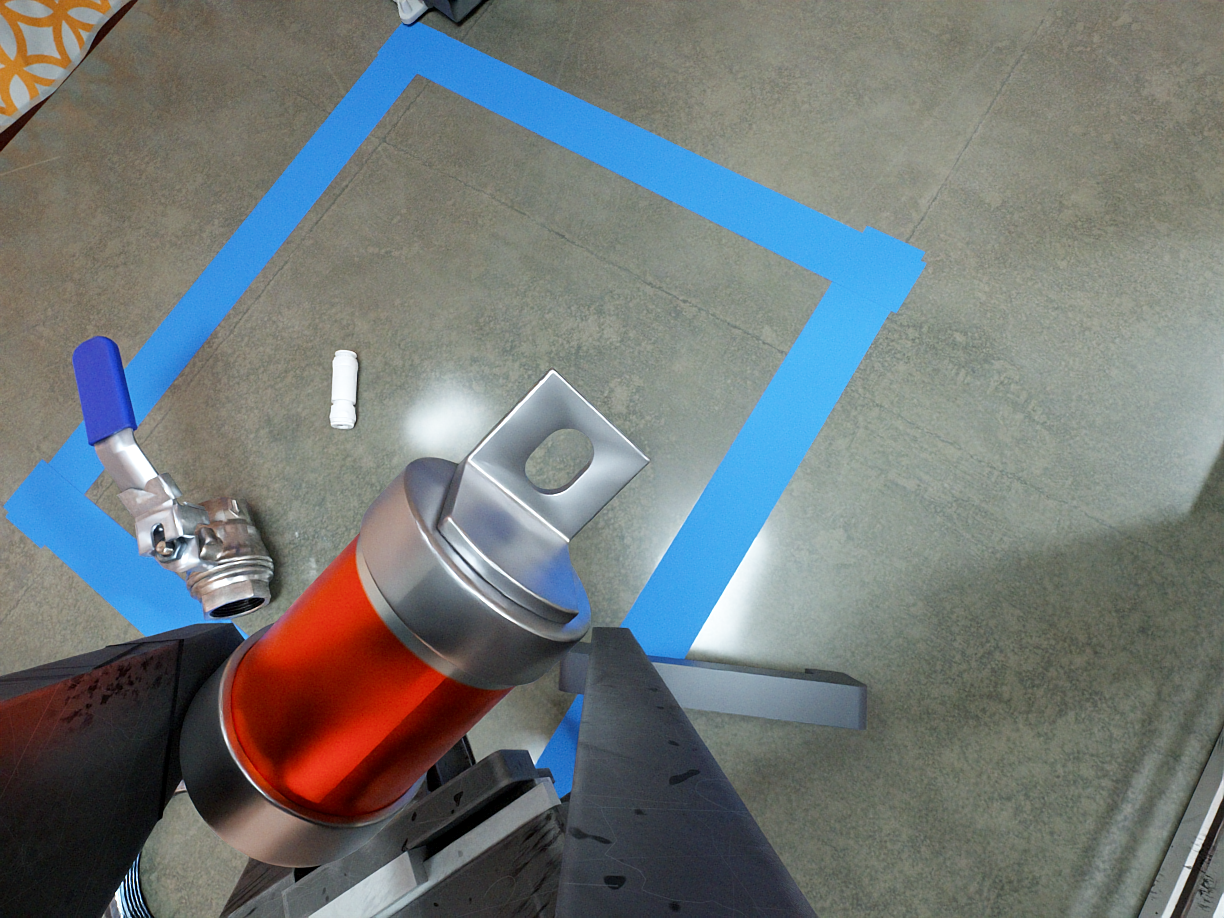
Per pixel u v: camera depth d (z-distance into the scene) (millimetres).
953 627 283
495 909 106
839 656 286
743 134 362
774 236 343
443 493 82
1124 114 336
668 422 324
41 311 391
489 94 391
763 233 344
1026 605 282
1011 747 269
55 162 421
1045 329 312
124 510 349
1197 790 255
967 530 293
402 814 114
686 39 383
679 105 372
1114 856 255
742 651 292
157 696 80
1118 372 303
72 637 334
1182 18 346
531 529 91
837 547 298
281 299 372
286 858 77
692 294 340
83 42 440
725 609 297
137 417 363
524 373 340
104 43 444
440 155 384
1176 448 291
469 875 110
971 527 293
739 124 364
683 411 324
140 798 77
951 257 328
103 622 334
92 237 401
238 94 417
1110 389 301
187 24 439
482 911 106
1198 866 241
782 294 334
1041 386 305
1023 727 270
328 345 360
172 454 354
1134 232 319
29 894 62
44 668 71
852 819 269
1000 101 347
